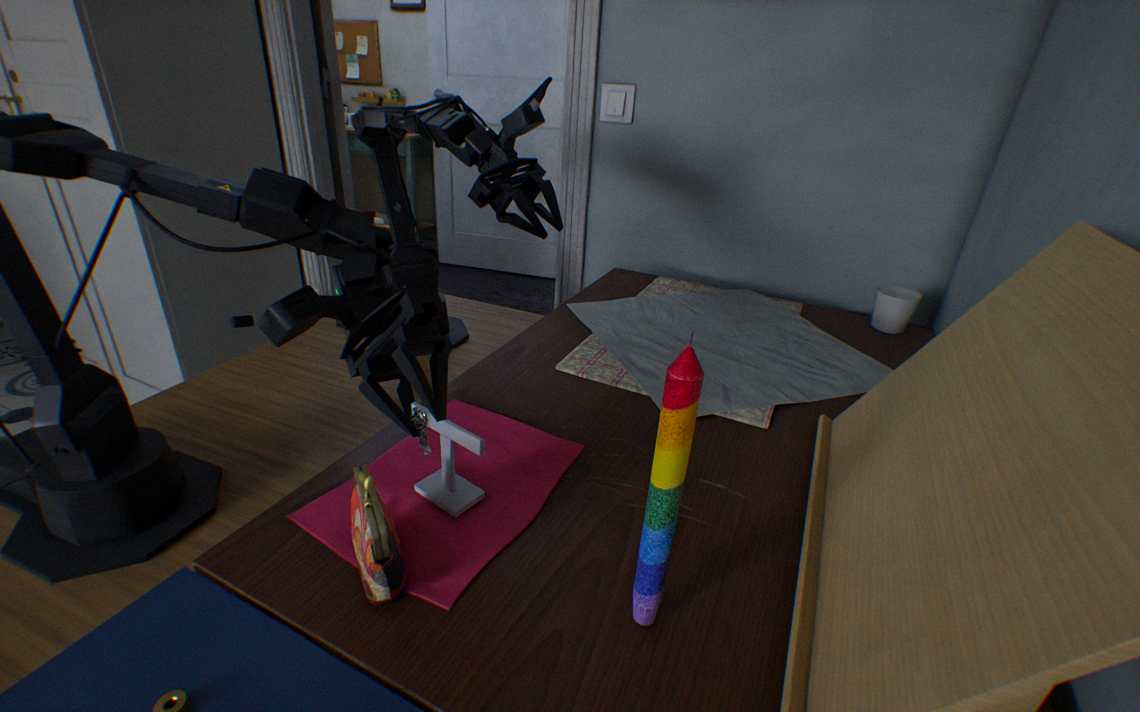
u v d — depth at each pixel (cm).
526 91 308.6
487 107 318.5
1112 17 66.0
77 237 166.9
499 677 39.0
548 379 78.1
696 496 57.2
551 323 96.2
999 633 28.5
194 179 52.8
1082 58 72.0
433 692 37.8
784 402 74.5
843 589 42.7
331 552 48.4
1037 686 25.6
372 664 39.4
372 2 346.4
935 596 34.1
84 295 177.2
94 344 188.9
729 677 39.7
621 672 39.7
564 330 93.7
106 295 173.4
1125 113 56.6
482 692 38.0
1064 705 41.7
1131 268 40.2
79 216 162.5
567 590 45.9
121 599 56.6
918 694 30.1
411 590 45.0
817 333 97.2
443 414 51.8
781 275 125.9
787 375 81.5
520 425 67.2
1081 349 38.6
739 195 123.4
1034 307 47.7
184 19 146.6
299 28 164.9
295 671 38.7
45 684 37.1
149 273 155.4
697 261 133.4
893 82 103.6
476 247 357.9
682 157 125.9
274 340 48.4
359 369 57.6
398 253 108.7
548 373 79.7
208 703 36.5
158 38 142.4
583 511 54.4
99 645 39.7
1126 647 23.2
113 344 182.7
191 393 92.4
